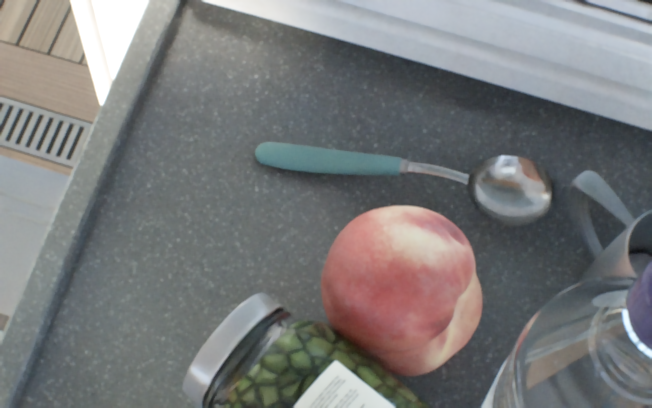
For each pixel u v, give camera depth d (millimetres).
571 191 703
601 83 758
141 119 795
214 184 779
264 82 806
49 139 1811
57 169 1792
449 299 667
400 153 789
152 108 798
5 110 1828
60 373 731
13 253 1738
